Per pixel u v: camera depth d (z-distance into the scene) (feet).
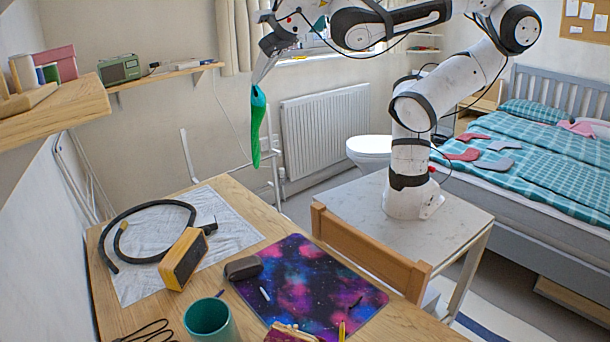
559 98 7.082
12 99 0.474
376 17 1.629
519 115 7.063
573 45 6.177
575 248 3.163
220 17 4.592
